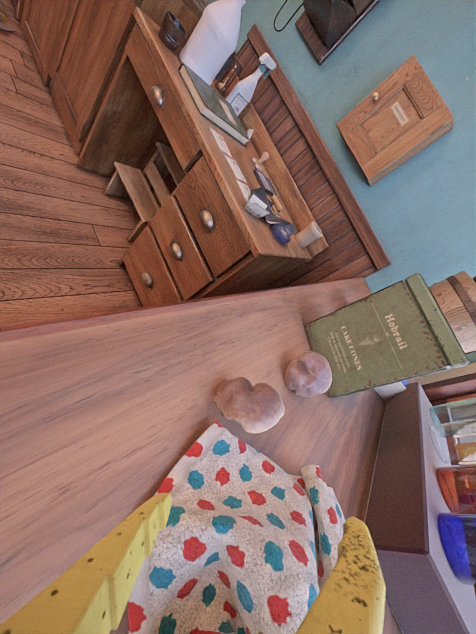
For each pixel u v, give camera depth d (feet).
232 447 0.616
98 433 0.467
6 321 2.927
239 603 0.429
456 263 3.154
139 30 3.089
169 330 0.685
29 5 4.607
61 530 0.379
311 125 3.738
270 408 0.637
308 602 0.393
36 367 0.439
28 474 0.378
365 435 1.353
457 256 3.136
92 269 3.995
